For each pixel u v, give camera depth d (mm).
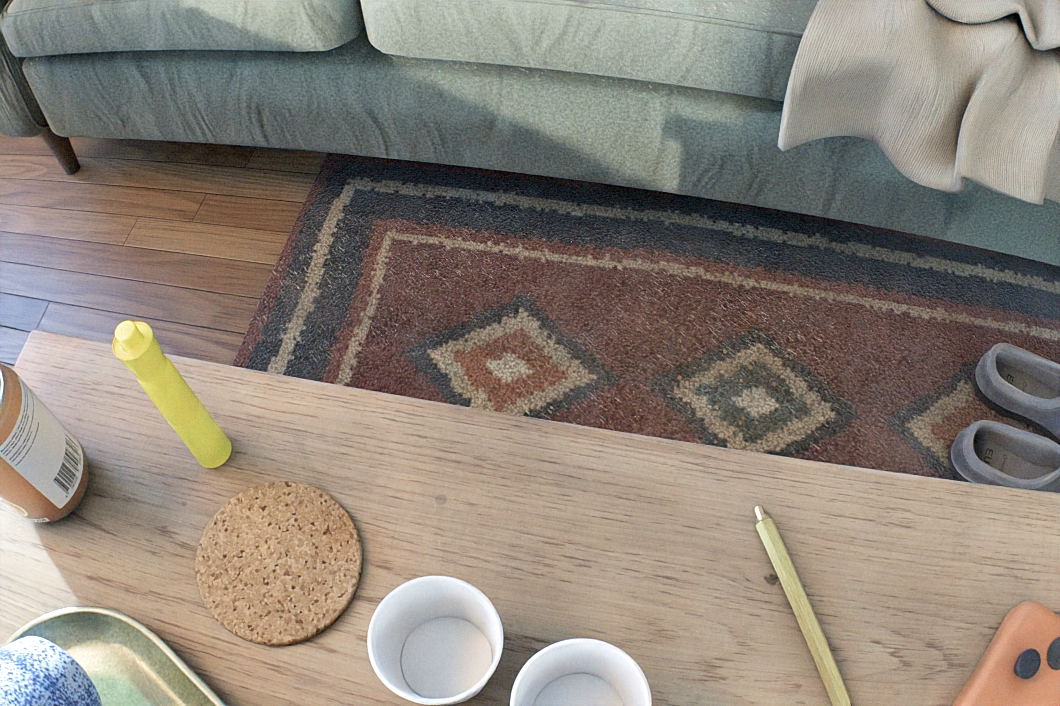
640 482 496
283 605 457
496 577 469
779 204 978
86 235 1207
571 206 1180
